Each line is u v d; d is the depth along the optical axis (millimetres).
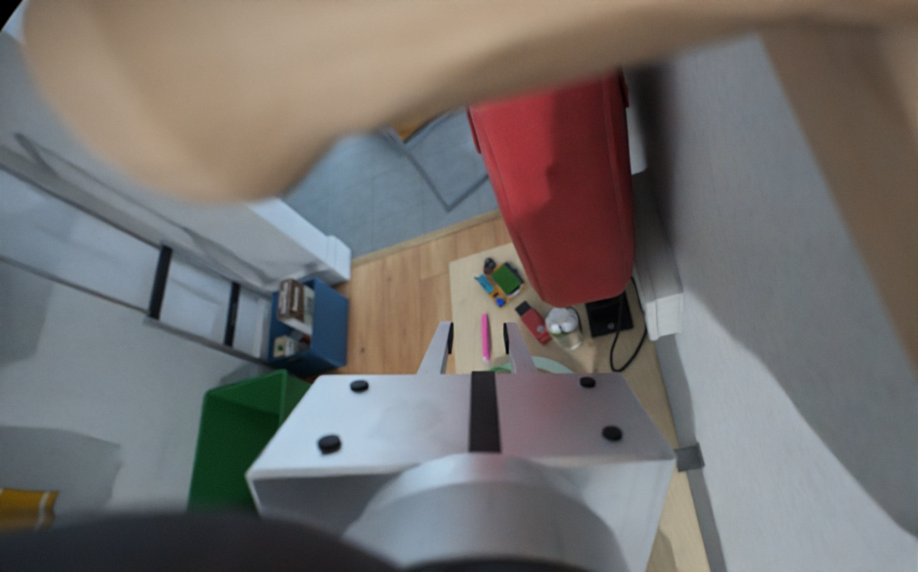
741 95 136
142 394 1455
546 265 314
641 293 388
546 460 110
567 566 74
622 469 114
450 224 1956
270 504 103
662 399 563
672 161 274
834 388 118
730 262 193
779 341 153
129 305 1354
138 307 1378
